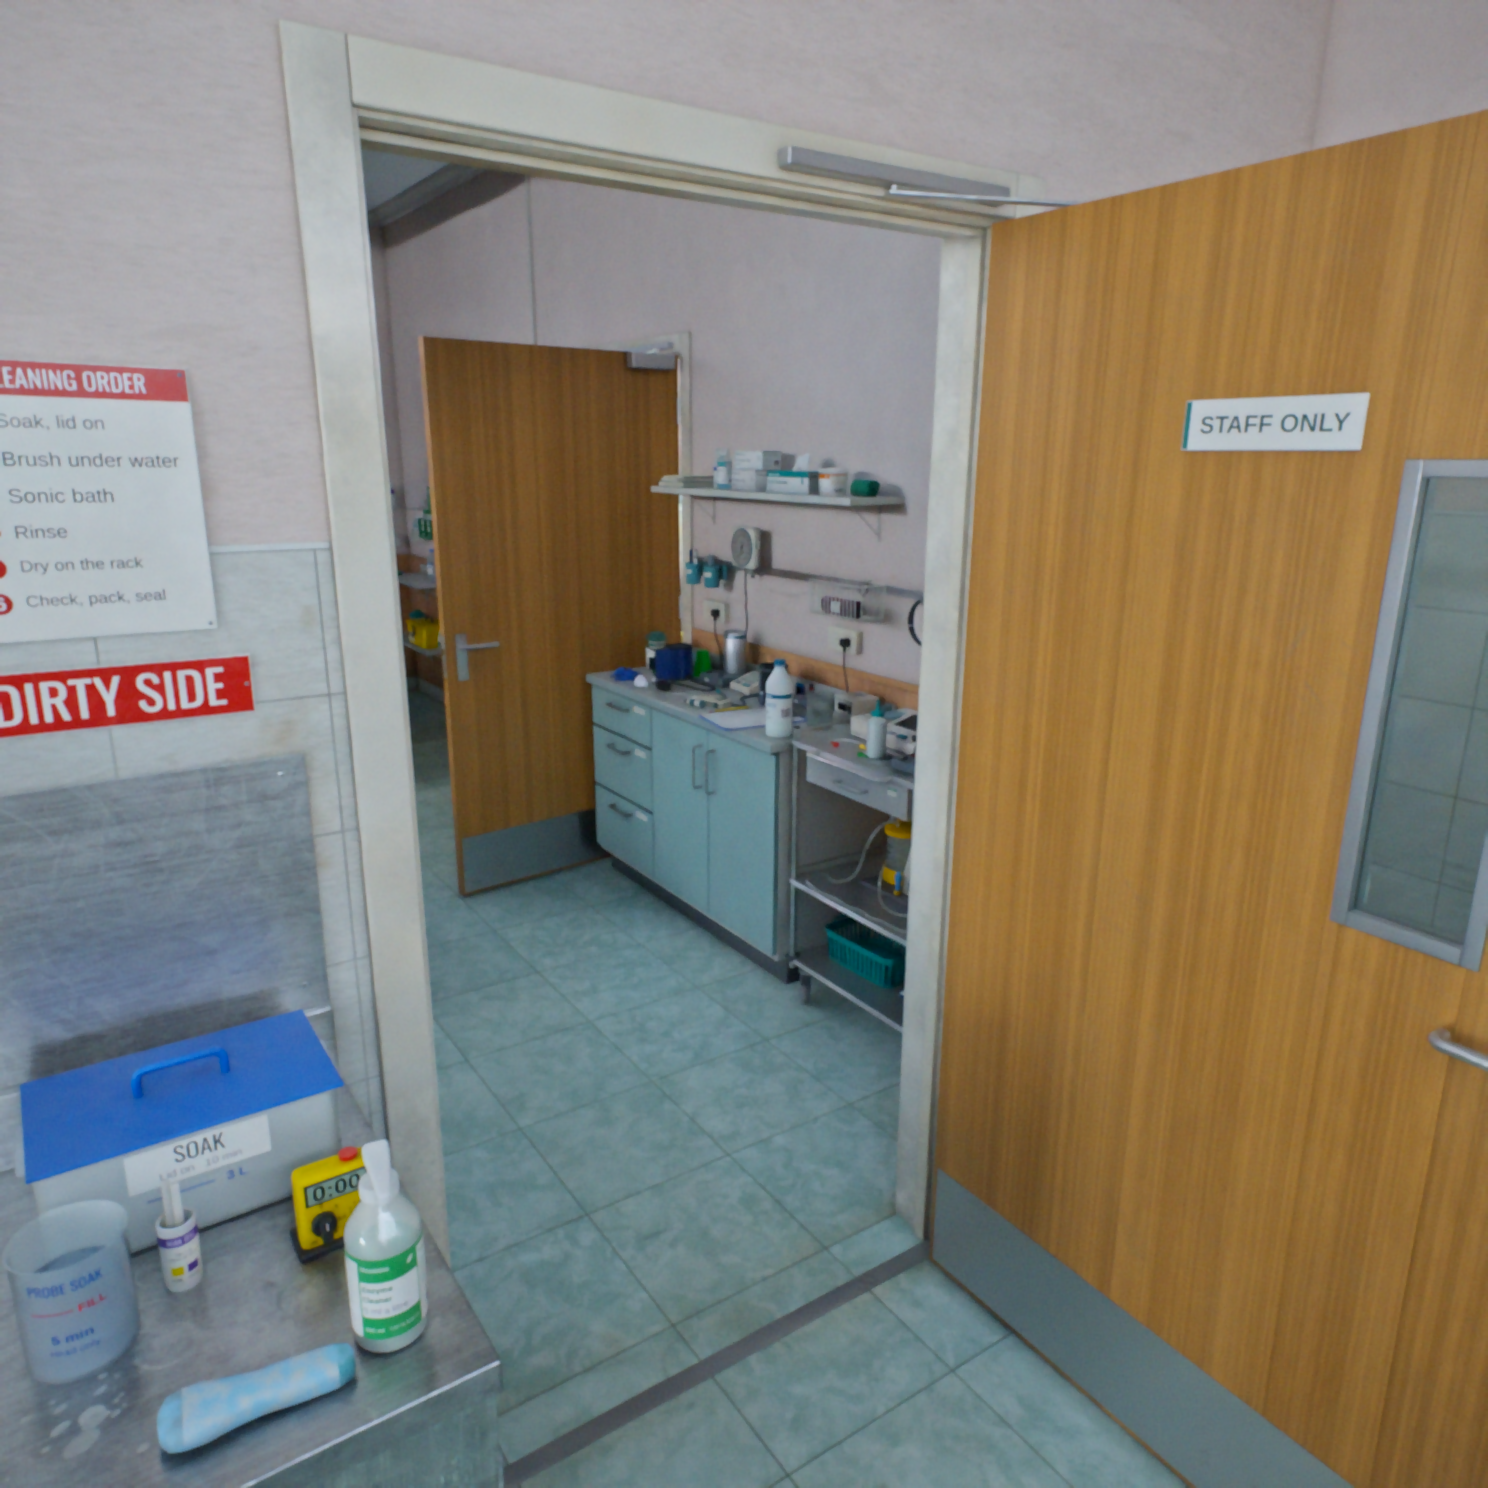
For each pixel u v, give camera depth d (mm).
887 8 1657
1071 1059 1974
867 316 3499
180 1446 938
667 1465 1935
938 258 3213
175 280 1224
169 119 1189
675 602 4696
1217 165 2153
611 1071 3140
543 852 4536
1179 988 1759
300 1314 1098
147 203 1194
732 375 4167
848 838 3650
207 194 1223
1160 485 1655
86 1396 1007
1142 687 1733
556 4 1387
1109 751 1804
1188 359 1588
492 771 4306
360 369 1337
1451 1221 1460
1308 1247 1639
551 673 4381
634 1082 3086
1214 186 1521
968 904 2139
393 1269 1027
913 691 3556
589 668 4490
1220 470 1571
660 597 4640
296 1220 1182
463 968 3756
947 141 1774
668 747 3959
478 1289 2332
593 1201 2601
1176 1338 1872
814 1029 3371
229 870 1392
